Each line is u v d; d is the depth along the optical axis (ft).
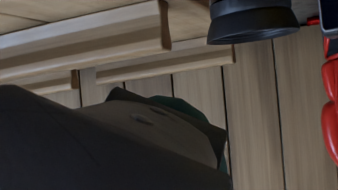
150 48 1.365
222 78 2.936
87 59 1.423
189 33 2.157
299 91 2.794
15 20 1.356
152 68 2.409
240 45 2.897
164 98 0.262
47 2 1.208
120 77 2.460
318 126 2.763
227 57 2.296
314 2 2.125
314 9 2.328
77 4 1.285
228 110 2.923
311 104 2.774
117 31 1.405
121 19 1.400
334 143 1.975
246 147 2.893
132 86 3.104
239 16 0.647
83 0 1.251
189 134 0.176
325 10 1.049
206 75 2.959
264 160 2.861
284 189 2.830
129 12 1.387
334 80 2.009
